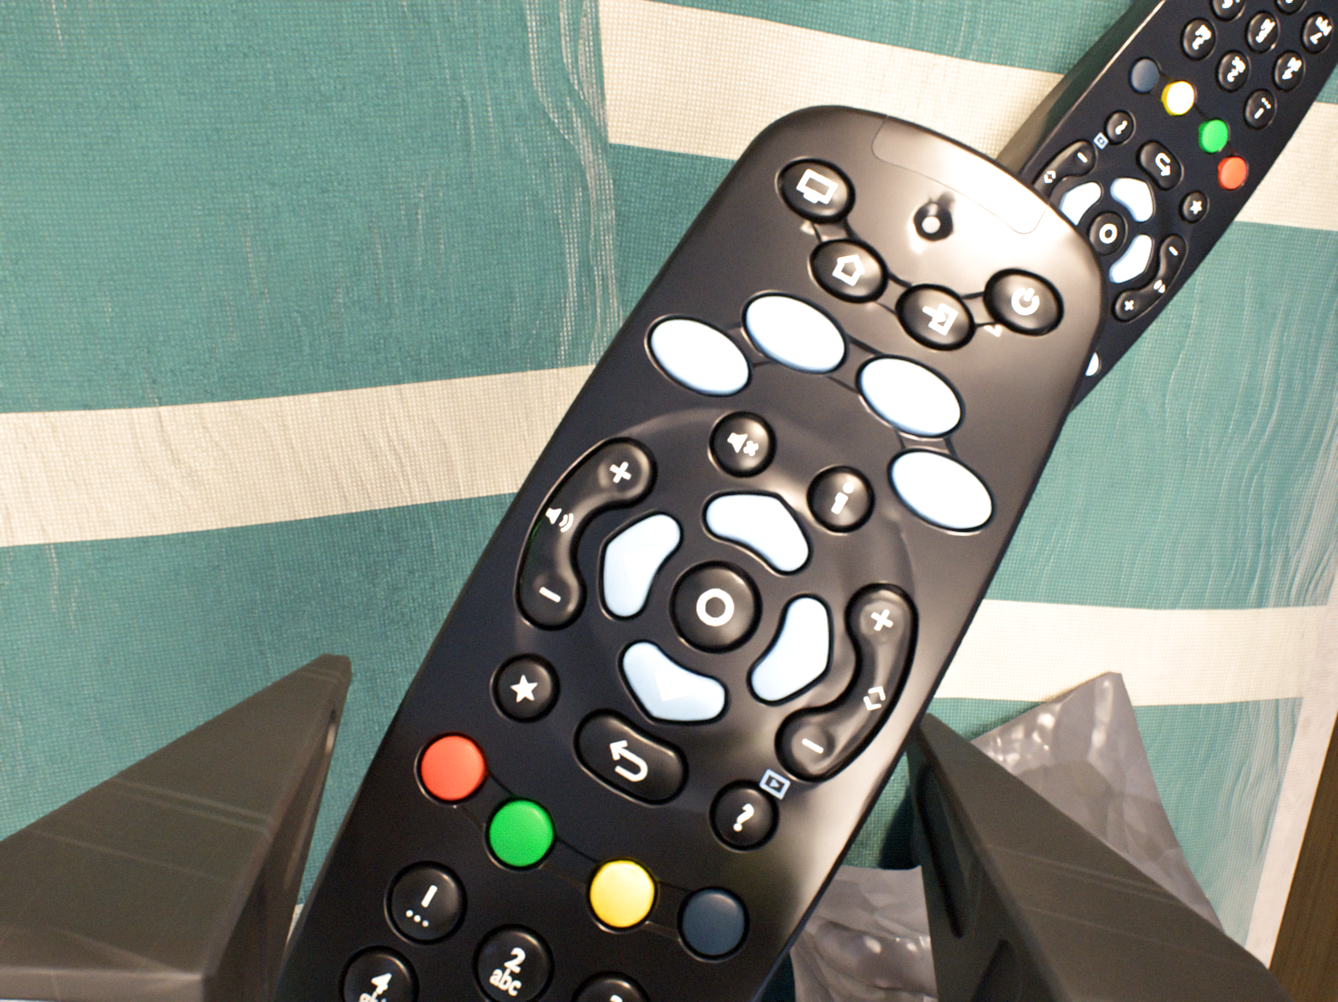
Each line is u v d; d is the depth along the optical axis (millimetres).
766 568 148
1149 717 396
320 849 344
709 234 154
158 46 272
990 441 150
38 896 106
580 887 146
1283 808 427
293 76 279
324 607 321
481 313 305
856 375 156
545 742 147
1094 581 375
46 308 284
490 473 319
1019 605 372
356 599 322
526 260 304
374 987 147
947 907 145
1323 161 346
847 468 151
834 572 148
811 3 301
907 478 148
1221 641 393
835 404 150
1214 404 364
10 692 311
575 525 149
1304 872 740
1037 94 322
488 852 147
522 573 156
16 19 265
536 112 293
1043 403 151
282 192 286
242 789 126
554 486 150
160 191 281
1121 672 388
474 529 323
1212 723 403
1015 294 151
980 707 381
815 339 150
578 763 147
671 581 148
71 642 310
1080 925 125
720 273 153
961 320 151
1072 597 375
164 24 271
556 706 148
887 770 147
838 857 146
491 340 308
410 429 311
